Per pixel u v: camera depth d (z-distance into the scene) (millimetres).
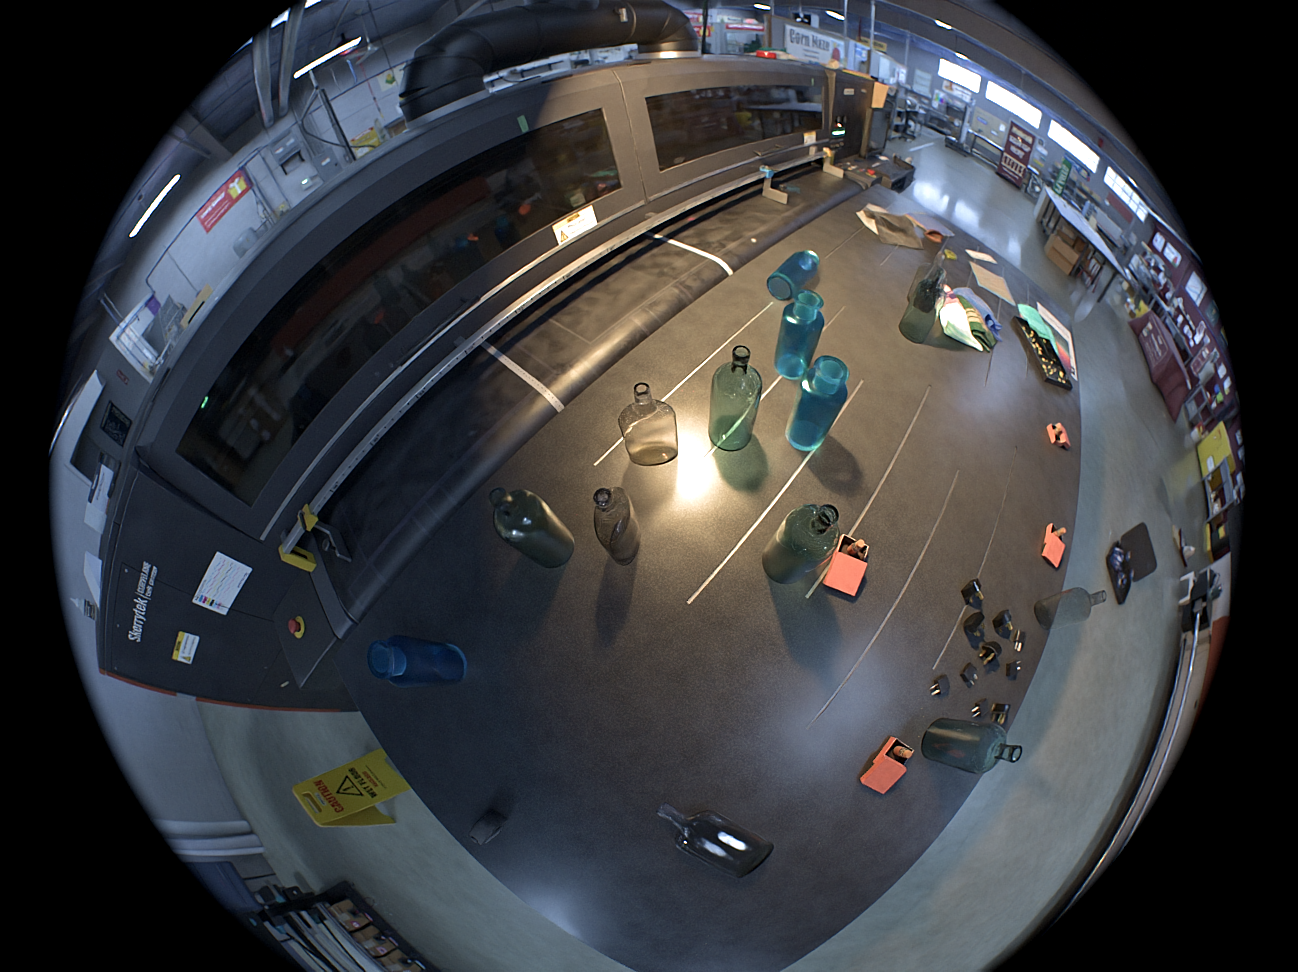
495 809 508
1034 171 3728
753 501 715
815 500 702
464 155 518
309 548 777
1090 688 894
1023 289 965
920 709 509
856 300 923
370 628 674
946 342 842
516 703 600
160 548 311
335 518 800
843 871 385
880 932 616
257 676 693
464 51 421
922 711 506
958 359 815
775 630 615
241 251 3267
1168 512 1027
